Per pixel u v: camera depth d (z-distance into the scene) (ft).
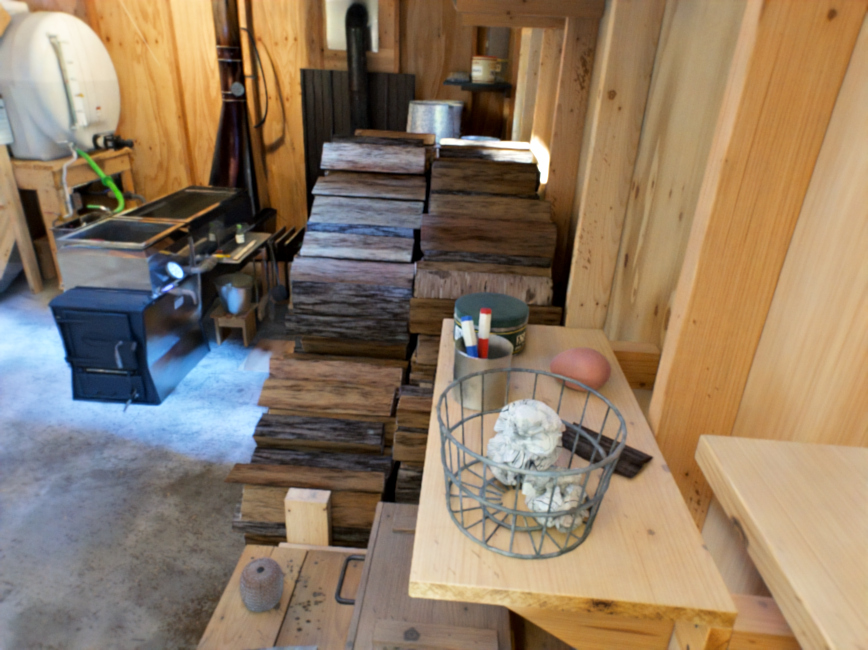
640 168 3.728
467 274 4.477
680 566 1.699
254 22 15.410
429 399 4.031
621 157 3.844
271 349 12.372
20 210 13.914
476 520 1.825
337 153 6.181
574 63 5.488
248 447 9.337
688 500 2.426
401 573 3.199
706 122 2.741
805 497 1.054
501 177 5.986
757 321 2.085
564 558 1.703
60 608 6.613
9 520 7.774
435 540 1.743
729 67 2.544
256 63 15.812
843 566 0.913
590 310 4.300
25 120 13.451
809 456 1.167
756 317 2.079
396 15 14.859
